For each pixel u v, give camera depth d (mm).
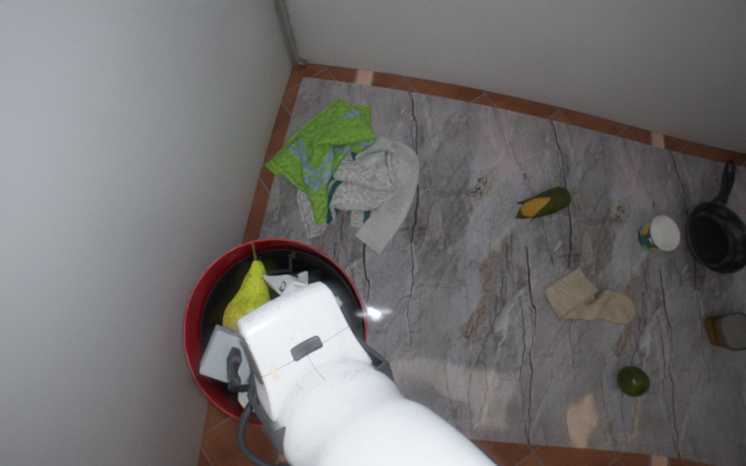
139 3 373
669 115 868
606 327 818
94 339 398
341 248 869
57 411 347
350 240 874
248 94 750
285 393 217
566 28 697
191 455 707
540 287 845
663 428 754
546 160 926
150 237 498
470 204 896
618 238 873
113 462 449
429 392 788
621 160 929
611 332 815
